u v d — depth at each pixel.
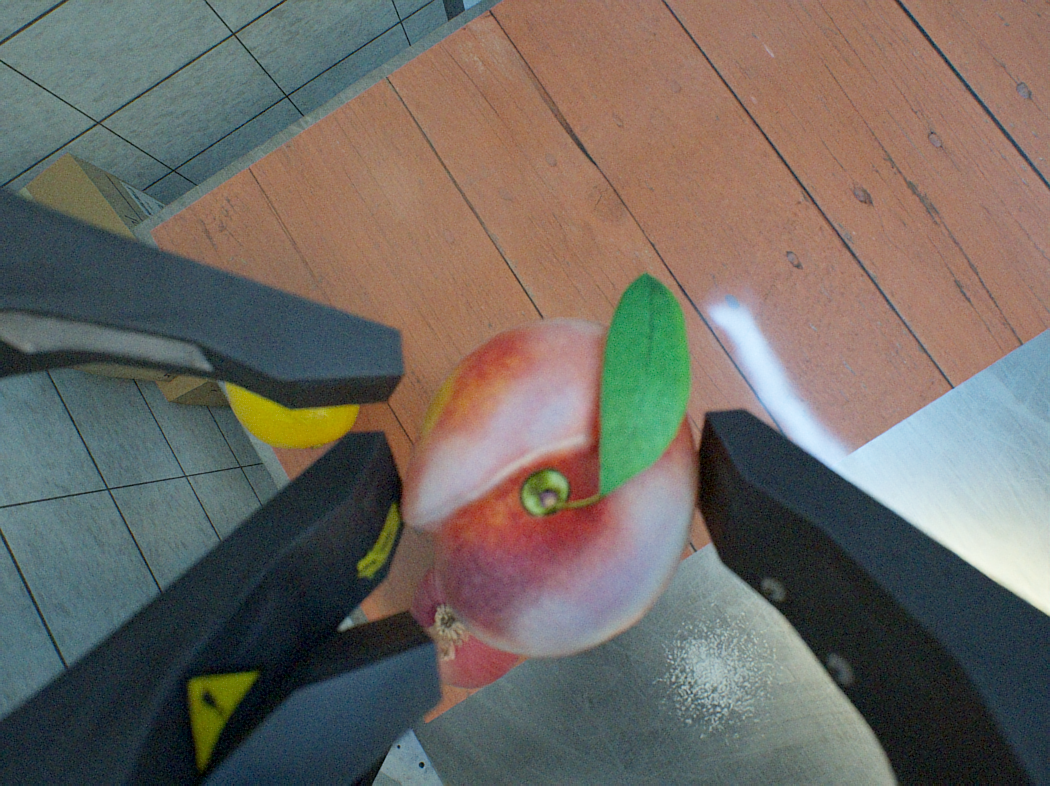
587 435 0.081
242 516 0.933
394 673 0.064
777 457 0.077
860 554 0.059
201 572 0.066
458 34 0.270
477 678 0.193
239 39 0.773
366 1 0.836
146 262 0.063
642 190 0.256
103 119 0.764
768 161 0.253
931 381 0.238
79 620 0.582
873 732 0.061
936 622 0.051
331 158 0.269
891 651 0.056
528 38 0.267
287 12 0.778
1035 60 0.248
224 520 0.885
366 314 0.260
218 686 0.058
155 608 0.061
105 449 0.748
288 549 0.069
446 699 0.241
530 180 0.260
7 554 0.555
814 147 0.252
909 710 0.055
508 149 0.263
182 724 0.053
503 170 0.262
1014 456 0.234
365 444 0.090
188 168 0.928
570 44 0.265
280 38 0.809
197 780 0.054
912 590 0.054
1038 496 0.232
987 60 0.249
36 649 0.528
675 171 0.256
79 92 0.712
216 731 0.058
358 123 0.270
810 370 0.243
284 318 0.070
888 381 0.240
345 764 0.059
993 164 0.245
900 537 0.061
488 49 0.268
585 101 0.262
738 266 0.249
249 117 0.905
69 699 0.051
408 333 0.258
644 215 0.255
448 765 0.240
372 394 0.086
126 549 0.686
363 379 0.075
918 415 0.239
